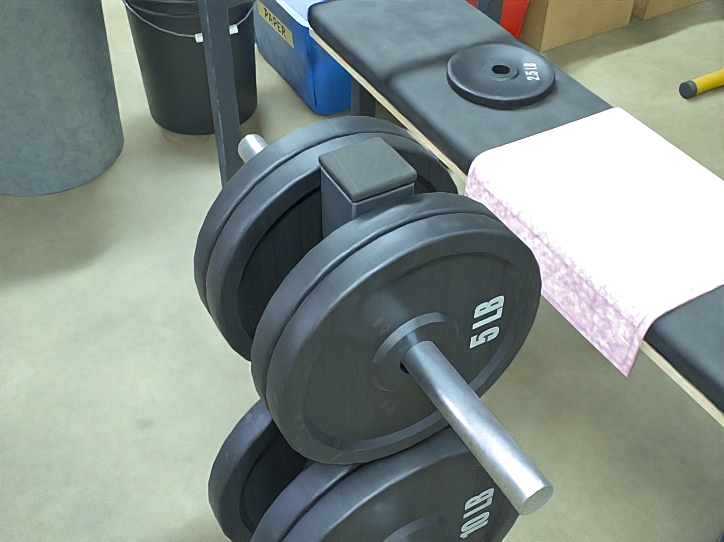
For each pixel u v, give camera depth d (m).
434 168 0.608
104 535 1.306
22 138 1.770
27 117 1.740
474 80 1.314
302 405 0.536
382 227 0.509
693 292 1.002
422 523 0.705
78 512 1.333
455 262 0.530
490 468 0.500
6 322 1.616
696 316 0.980
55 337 1.590
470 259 0.536
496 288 0.571
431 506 0.701
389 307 0.525
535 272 0.574
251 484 0.747
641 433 1.447
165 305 1.650
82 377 1.523
